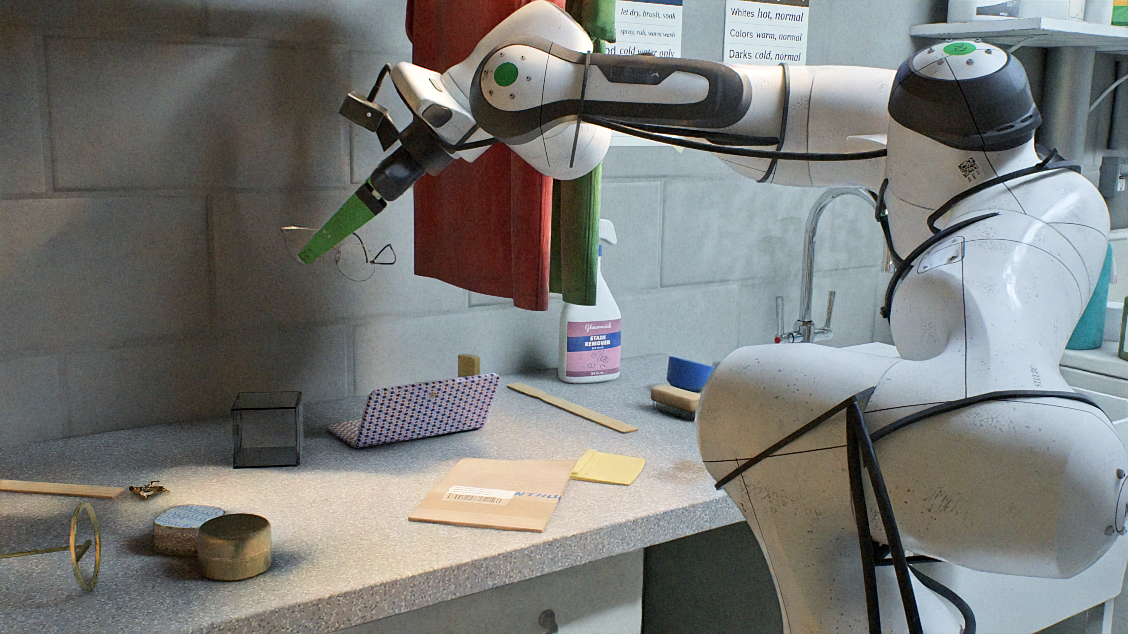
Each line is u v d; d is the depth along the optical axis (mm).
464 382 1406
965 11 2162
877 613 600
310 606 973
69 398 1420
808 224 2066
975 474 560
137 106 1408
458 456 1376
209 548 998
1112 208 2823
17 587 981
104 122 1388
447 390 1399
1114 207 2828
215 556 997
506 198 1334
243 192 1510
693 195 1984
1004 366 599
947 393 590
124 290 1436
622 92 947
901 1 2222
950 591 686
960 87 790
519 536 1123
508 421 1535
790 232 2146
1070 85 2477
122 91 1394
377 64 1589
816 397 626
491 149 1332
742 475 657
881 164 912
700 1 1918
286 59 1510
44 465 1309
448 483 1262
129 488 1218
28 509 1168
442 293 1715
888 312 761
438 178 1458
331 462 1342
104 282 1420
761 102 940
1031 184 752
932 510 576
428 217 1481
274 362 1573
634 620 1263
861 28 2167
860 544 599
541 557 1116
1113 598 1904
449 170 1414
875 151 869
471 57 1099
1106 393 1952
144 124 1416
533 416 1562
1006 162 787
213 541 995
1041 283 681
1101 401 1919
